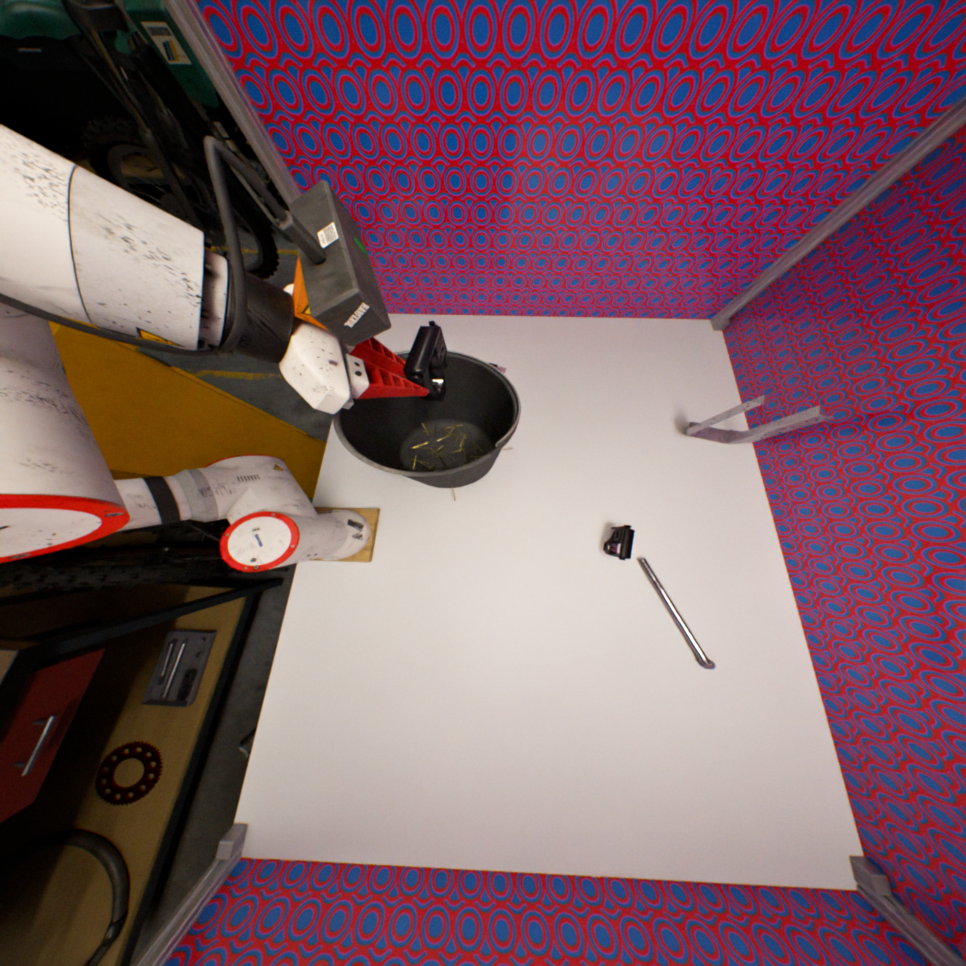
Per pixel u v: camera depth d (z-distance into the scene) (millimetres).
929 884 374
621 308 740
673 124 400
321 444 1547
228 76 356
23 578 746
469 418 633
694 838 444
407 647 530
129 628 789
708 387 702
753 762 473
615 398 694
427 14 319
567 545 585
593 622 540
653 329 760
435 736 487
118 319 120
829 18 313
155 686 1078
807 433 543
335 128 415
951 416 376
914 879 387
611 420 675
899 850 401
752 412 658
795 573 551
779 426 535
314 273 125
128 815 964
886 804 416
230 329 143
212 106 898
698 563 572
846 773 462
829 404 511
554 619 542
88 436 136
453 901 399
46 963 859
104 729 1040
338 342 186
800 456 553
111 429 688
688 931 376
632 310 746
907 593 406
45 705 635
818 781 464
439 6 314
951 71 347
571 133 412
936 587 381
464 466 364
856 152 423
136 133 1048
